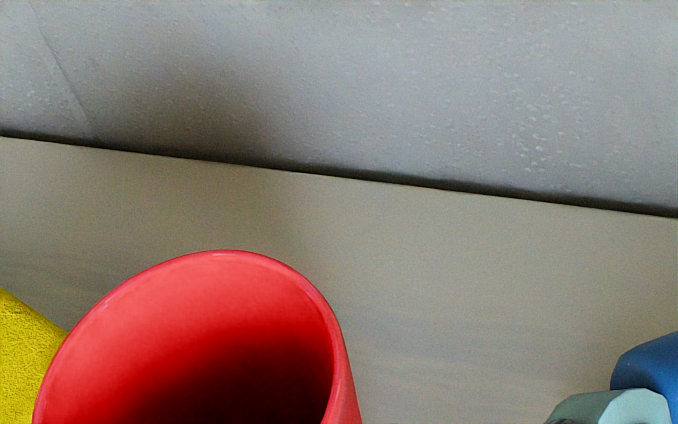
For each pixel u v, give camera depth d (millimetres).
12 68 777
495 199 696
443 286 678
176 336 611
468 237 689
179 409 627
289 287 579
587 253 666
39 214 771
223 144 758
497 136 680
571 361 640
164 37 714
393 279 688
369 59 674
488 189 709
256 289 592
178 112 752
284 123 729
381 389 659
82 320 592
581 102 646
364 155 724
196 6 690
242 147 754
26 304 697
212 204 742
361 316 682
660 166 656
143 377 613
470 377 650
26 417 656
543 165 683
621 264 658
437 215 700
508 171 695
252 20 684
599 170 672
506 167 693
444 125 688
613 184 675
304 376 614
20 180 787
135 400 613
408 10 643
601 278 657
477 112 674
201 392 628
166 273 595
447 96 673
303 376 614
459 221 695
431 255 689
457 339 662
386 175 729
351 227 710
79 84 765
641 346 226
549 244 674
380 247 700
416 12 643
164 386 619
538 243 676
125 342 603
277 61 698
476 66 653
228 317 607
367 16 655
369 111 700
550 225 680
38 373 667
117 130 782
